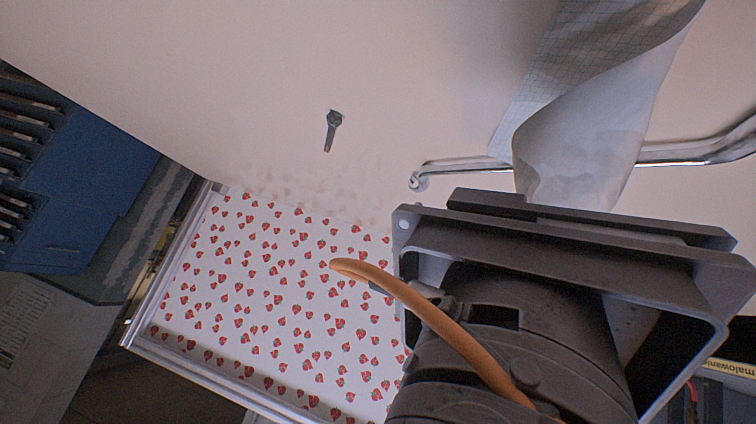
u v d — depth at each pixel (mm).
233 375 780
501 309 71
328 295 815
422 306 62
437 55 184
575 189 176
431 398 56
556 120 156
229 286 861
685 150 180
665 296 65
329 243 863
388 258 826
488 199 112
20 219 1267
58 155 1250
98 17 267
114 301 1562
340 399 728
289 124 352
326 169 467
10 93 1352
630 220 89
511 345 59
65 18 287
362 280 100
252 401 725
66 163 1285
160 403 2898
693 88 152
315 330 789
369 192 510
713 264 69
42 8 283
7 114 1264
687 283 68
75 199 1355
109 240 1587
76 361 1457
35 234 1264
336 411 721
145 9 234
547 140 165
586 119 155
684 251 73
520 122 215
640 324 85
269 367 774
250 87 298
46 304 1509
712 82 146
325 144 352
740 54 130
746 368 496
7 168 1203
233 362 791
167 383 3282
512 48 163
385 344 755
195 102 381
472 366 54
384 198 515
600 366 58
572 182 175
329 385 742
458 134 258
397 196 480
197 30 238
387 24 175
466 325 68
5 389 1395
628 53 144
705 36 128
